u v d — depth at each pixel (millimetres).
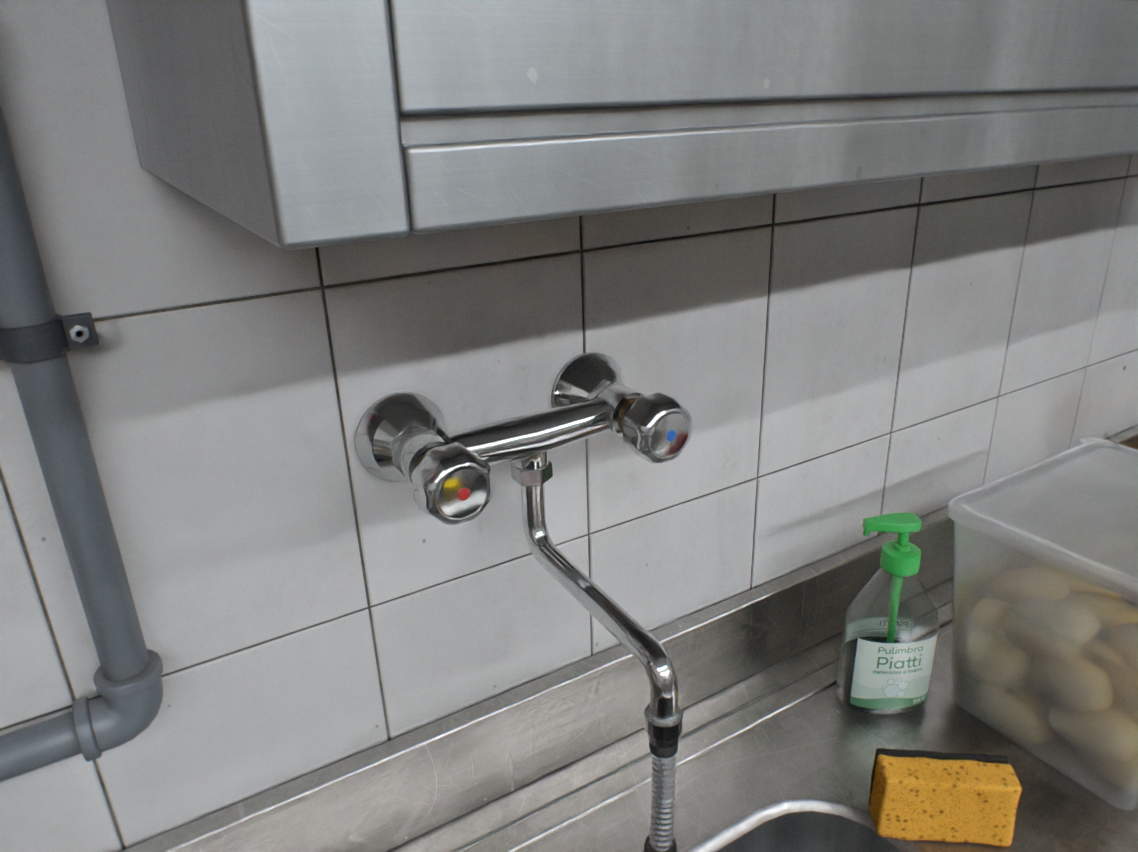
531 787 740
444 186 185
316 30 160
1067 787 722
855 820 707
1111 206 1009
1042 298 990
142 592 533
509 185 193
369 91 169
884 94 249
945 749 770
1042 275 974
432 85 177
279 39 158
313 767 645
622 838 690
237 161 191
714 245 695
